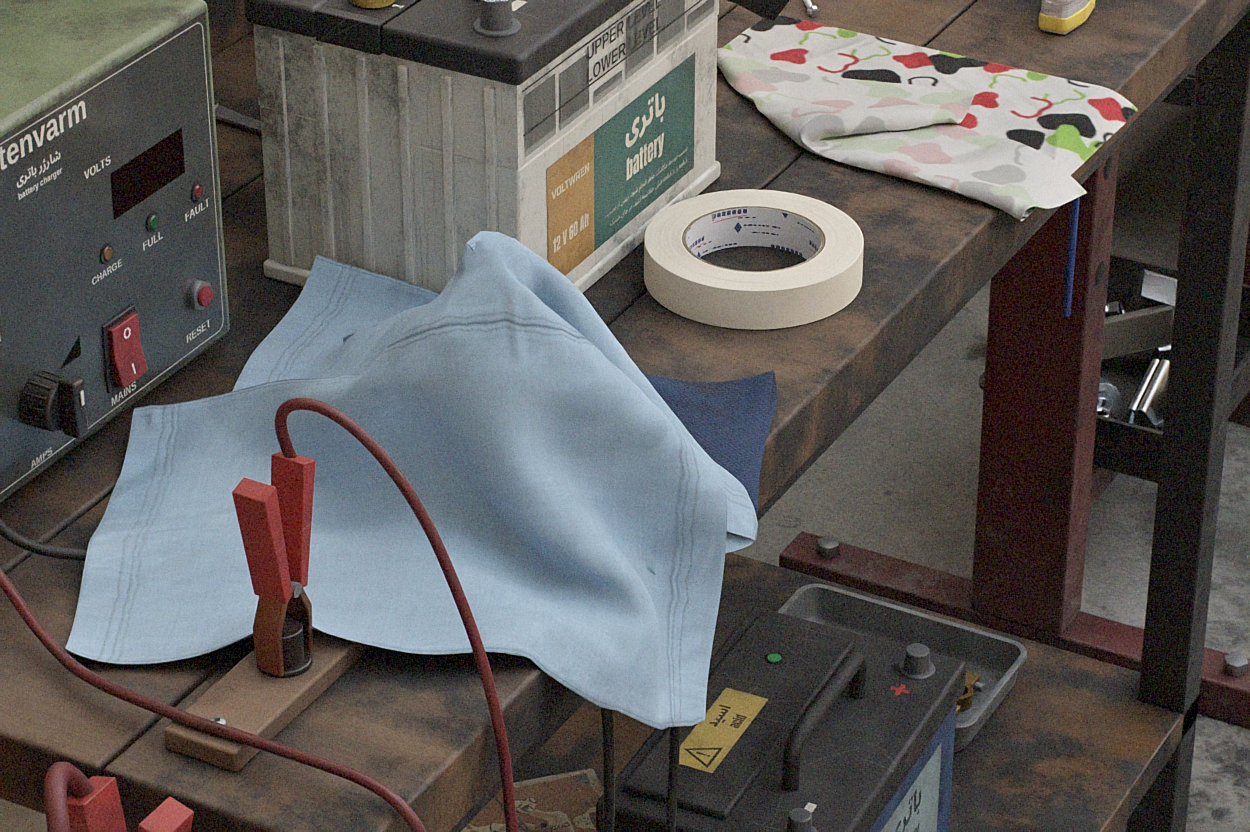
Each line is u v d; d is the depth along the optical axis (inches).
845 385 72.81
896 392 138.12
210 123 69.80
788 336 73.48
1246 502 130.75
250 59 86.01
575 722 108.14
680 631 65.91
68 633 63.60
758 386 70.80
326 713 61.35
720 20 88.13
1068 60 85.87
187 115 68.98
